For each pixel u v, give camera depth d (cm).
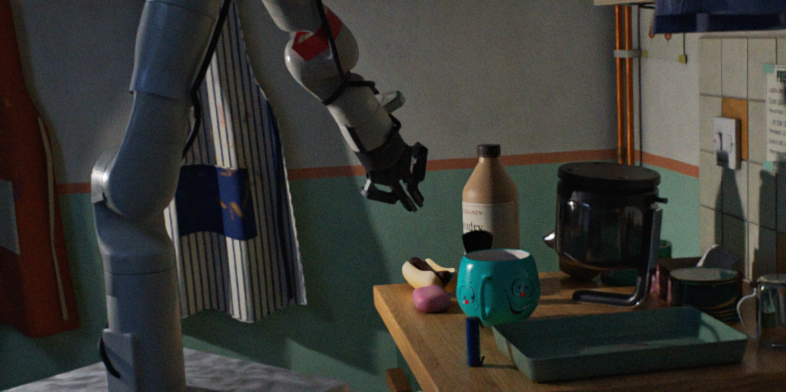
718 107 204.0
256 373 160.7
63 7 234.1
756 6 127.5
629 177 177.2
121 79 237.7
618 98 249.9
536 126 251.2
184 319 246.4
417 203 189.2
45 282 235.2
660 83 233.1
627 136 245.5
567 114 251.8
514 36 247.8
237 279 238.4
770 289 156.6
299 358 251.1
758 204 190.9
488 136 250.0
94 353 244.8
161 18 144.4
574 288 198.7
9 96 229.5
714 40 203.6
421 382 158.9
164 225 154.0
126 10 235.9
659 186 237.6
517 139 251.0
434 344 167.7
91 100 237.4
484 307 165.9
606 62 251.4
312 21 161.6
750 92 190.9
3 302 237.9
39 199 234.0
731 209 201.4
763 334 158.6
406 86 246.0
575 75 250.8
